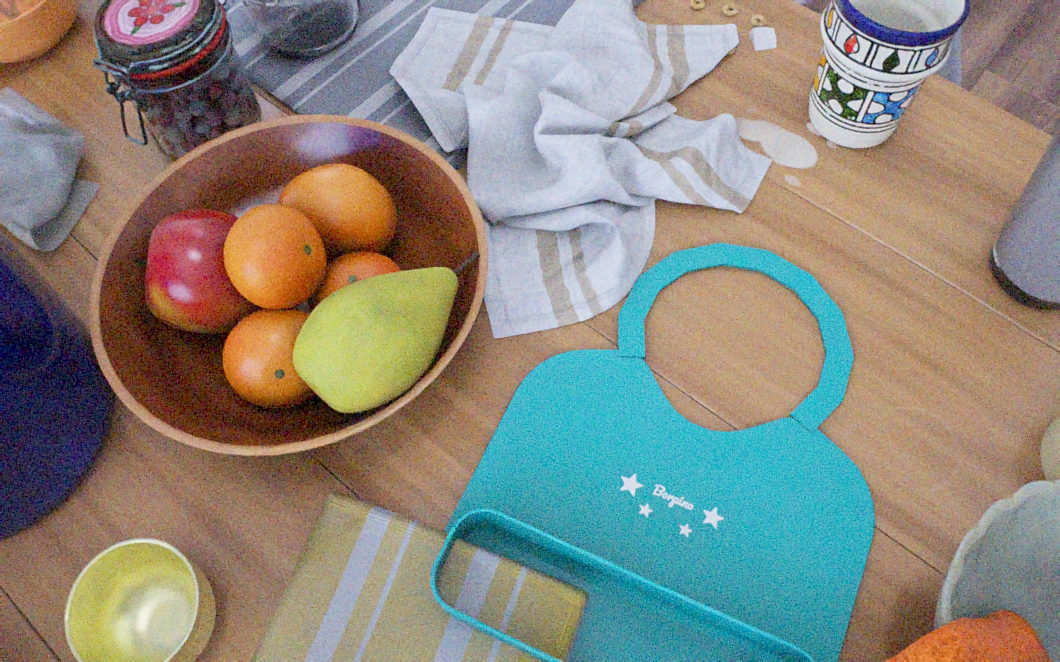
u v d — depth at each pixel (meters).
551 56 0.580
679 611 0.427
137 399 0.439
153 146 0.604
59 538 0.462
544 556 0.445
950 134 0.588
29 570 0.453
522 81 0.564
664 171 0.544
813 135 0.591
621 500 0.461
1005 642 0.352
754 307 0.523
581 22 0.617
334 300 0.422
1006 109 1.583
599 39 0.612
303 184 0.480
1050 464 0.457
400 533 0.439
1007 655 0.344
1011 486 0.461
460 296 0.484
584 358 0.504
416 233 0.531
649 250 0.544
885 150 0.582
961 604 0.381
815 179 0.571
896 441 0.477
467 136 0.571
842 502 0.458
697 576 0.440
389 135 0.523
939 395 0.490
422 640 0.418
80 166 0.597
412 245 0.530
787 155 0.582
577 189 0.522
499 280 0.537
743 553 0.445
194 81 0.523
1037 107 1.584
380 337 0.411
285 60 0.638
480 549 0.435
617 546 0.448
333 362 0.408
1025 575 0.395
